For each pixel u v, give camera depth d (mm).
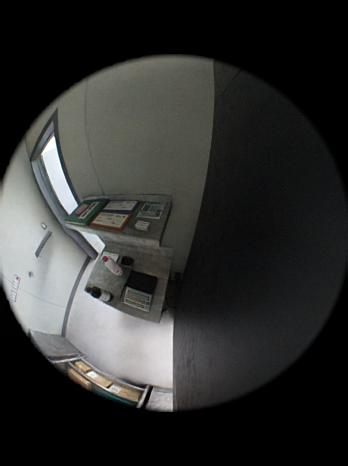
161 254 740
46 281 553
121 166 331
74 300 1009
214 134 164
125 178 374
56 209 727
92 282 552
